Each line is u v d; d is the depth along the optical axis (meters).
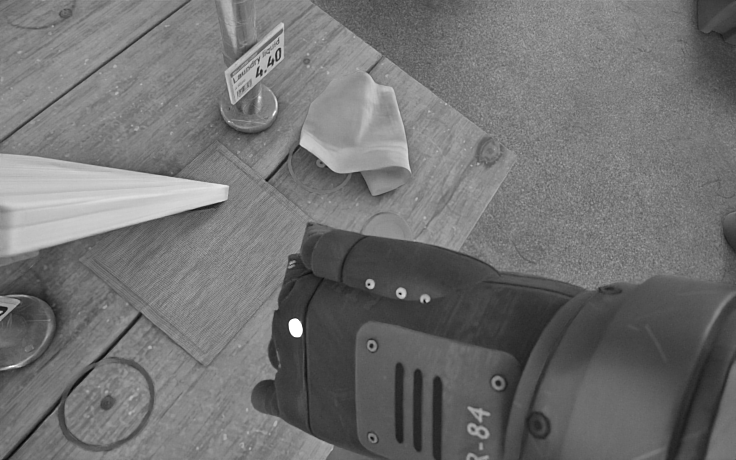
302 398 0.115
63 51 0.463
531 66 1.826
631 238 1.660
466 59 1.759
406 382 0.092
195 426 0.382
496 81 1.758
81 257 0.401
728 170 1.892
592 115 1.816
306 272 0.121
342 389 0.105
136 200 0.204
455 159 0.530
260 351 0.413
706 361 0.057
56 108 0.442
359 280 0.107
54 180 0.204
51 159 0.403
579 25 1.972
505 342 0.084
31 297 0.375
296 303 0.113
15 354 0.359
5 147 0.420
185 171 0.448
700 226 1.756
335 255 0.111
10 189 0.148
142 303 0.400
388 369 0.095
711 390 0.054
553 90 1.811
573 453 0.058
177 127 0.464
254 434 0.390
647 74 1.970
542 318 0.084
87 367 0.377
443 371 0.086
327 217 0.470
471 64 1.757
